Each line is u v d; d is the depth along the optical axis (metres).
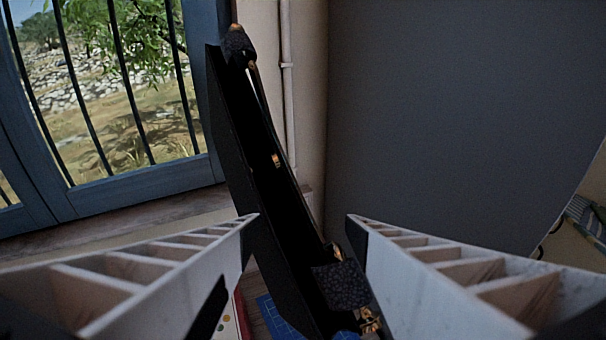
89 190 0.379
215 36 0.357
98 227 0.387
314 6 0.360
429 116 0.245
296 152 0.502
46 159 0.311
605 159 0.584
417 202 0.296
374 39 0.290
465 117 0.201
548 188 0.135
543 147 0.134
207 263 0.051
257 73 0.150
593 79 0.086
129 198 0.429
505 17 0.132
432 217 0.274
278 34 0.364
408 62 0.250
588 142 0.099
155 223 0.420
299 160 0.516
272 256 0.138
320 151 0.528
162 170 0.435
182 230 0.479
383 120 0.324
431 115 0.242
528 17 0.115
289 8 0.347
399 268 0.053
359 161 0.411
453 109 0.212
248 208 0.169
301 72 0.417
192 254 0.054
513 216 0.170
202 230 0.078
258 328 0.473
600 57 0.077
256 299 0.537
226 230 0.080
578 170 0.109
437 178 0.255
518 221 0.165
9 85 0.220
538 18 0.108
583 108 0.098
